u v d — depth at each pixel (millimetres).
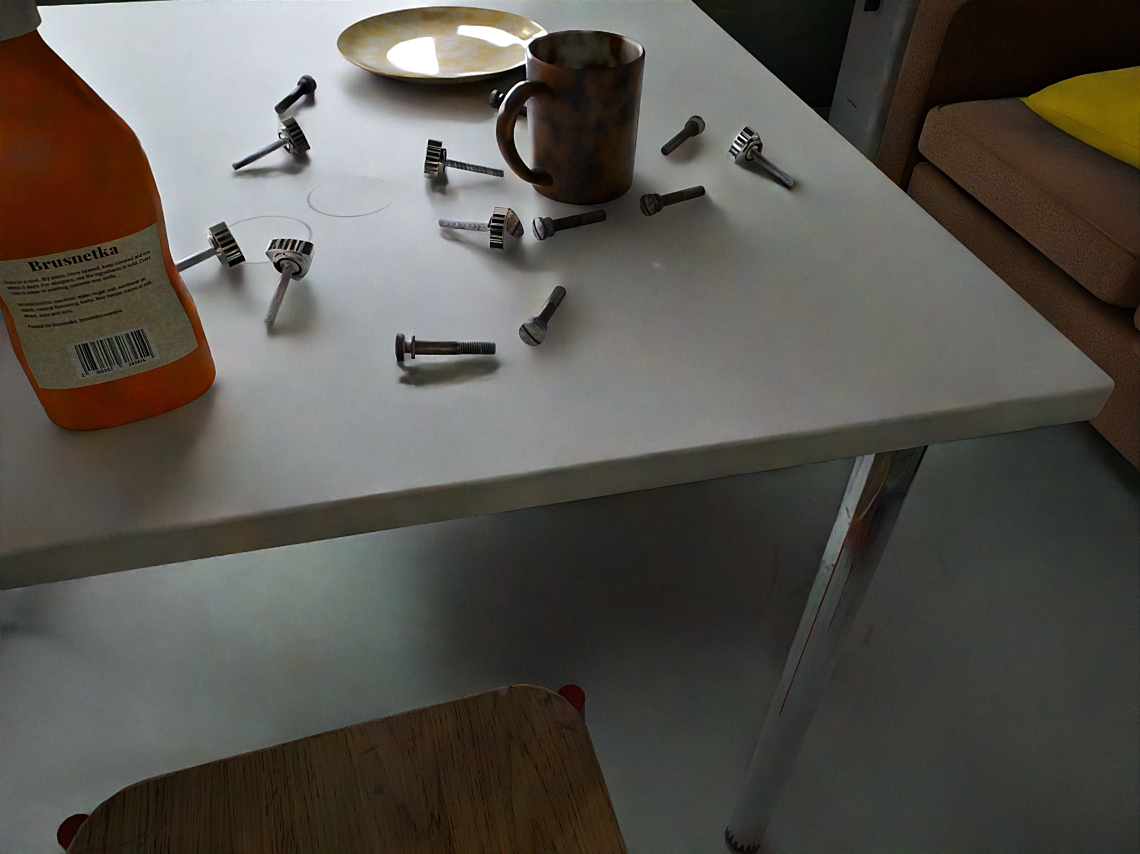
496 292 522
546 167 592
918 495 1414
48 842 980
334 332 488
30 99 327
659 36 878
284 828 552
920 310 517
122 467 405
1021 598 1263
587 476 417
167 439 420
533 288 526
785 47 2261
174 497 392
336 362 468
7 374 455
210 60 803
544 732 604
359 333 488
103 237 365
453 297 517
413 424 432
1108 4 1555
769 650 1188
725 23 2182
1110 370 1285
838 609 660
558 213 597
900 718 1115
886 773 1060
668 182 635
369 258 548
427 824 556
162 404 427
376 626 1204
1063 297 1355
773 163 663
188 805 562
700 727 1101
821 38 2267
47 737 1073
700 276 540
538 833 553
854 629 1216
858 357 481
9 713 1096
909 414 445
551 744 598
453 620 1214
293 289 520
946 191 1600
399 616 1218
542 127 575
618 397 451
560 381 460
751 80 792
